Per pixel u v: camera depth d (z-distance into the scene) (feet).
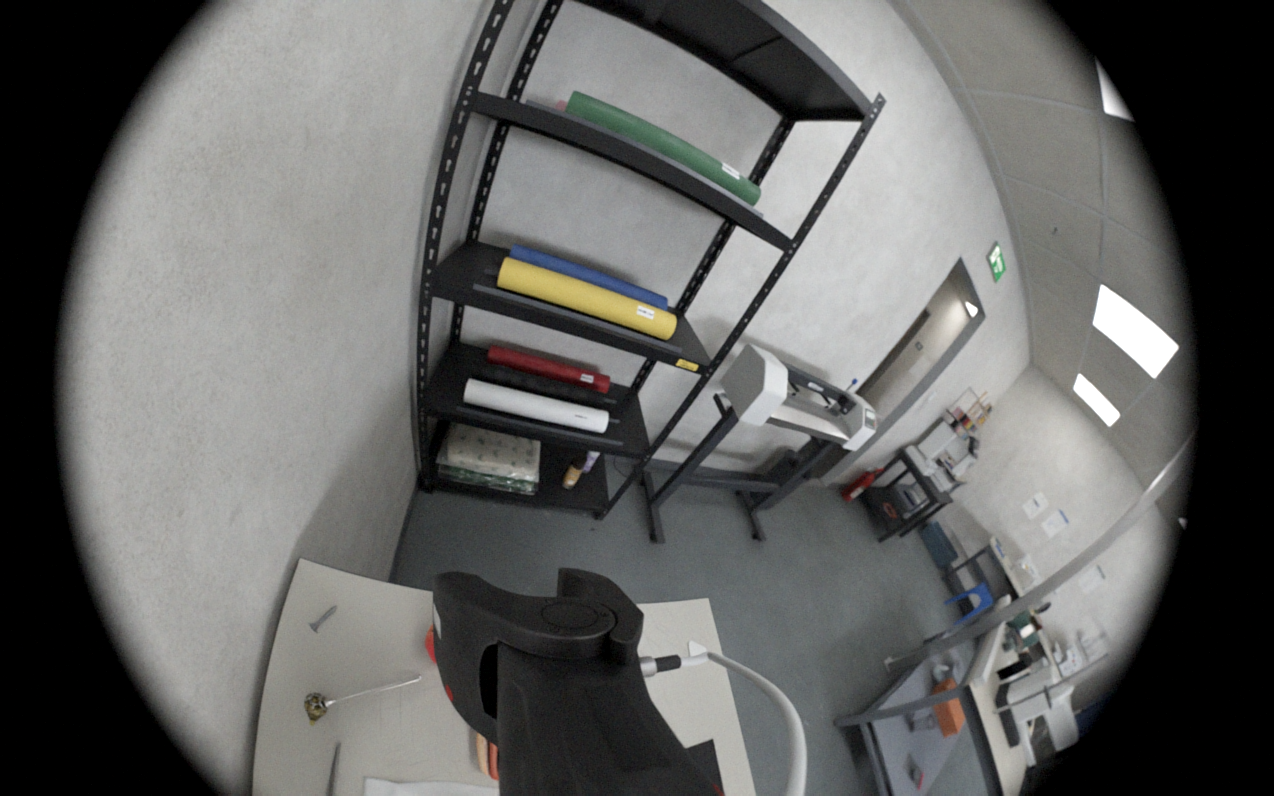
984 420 8.284
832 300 4.242
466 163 2.277
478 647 0.357
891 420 7.150
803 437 6.555
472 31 1.110
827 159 2.854
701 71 2.218
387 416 2.307
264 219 0.552
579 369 4.154
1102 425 3.481
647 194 3.078
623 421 4.160
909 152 2.682
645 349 2.849
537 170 2.755
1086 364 3.222
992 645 2.154
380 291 1.644
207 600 0.380
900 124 2.439
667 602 1.731
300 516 1.076
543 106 1.541
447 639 0.396
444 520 3.774
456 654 0.374
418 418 3.003
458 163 2.099
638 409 4.498
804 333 4.608
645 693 0.301
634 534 4.973
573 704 0.239
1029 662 1.929
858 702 3.471
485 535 3.907
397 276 1.833
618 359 4.503
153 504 0.251
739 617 4.409
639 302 2.821
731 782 0.910
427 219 1.990
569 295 2.557
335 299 1.162
